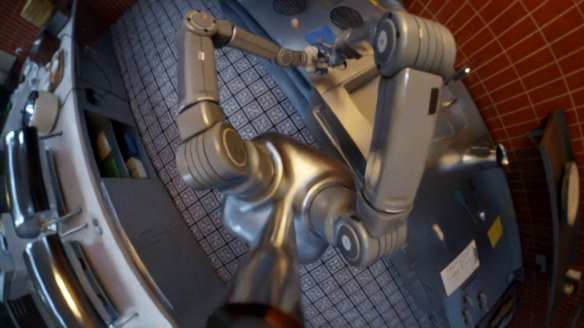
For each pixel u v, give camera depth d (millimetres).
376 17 255
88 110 1022
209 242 1653
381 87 260
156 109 1733
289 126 1710
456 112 839
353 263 348
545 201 476
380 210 287
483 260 785
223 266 1639
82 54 1048
